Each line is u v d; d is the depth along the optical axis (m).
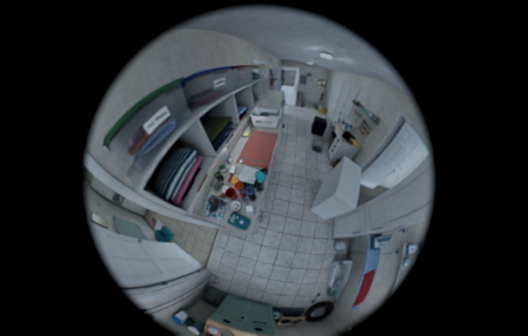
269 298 0.966
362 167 1.523
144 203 0.358
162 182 0.376
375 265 0.387
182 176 0.447
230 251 1.469
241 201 0.991
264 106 1.628
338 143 1.825
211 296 0.925
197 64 0.355
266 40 0.546
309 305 0.749
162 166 0.439
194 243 1.518
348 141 1.585
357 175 1.074
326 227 1.545
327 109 3.562
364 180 1.717
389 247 0.381
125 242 0.361
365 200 1.660
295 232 1.579
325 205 1.278
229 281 1.167
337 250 1.278
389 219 0.400
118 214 0.673
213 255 1.421
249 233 0.834
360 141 1.558
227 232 1.645
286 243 1.497
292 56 1.572
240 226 0.837
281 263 1.324
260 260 1.377
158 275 0.421
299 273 1.186
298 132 2.932
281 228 1.638
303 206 1.801
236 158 1.276
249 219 0.899
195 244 1.509
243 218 0.872
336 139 1.924
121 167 0.195
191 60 0.287
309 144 2.631
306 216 1.700
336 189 1.019
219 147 0.665
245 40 0.516
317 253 1.329
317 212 1.576
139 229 0.963
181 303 0.388
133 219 1.112
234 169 1.144
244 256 1.423
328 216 1.419
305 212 1.740
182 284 0.571
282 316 0.615
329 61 1.007
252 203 0.975
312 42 0.366
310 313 0.580
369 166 1.358
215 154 0.606
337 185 1.050
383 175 1.257
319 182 2.024
